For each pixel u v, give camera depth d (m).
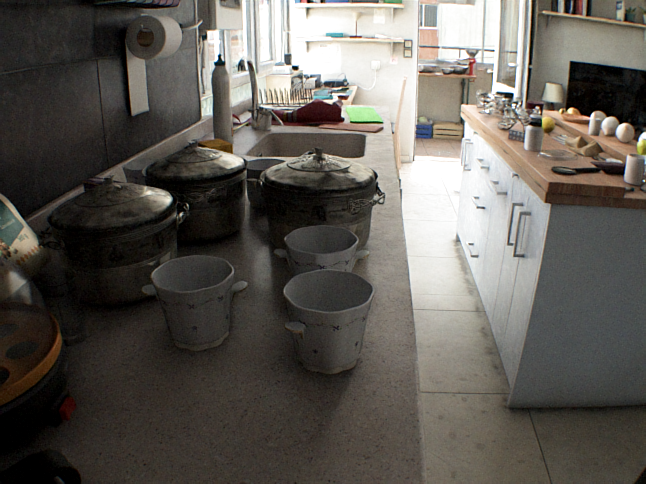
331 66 4.574
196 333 0.488
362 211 0.676
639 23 3.970
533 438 1.505
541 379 1.586
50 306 0.478
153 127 1.226
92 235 0.520
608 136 2.011
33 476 0.299
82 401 0.421
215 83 1.317
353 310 0.432
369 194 0.676
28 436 0.353
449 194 3.919
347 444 0.382
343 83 4.422
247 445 0.381
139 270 0.562
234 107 1.876
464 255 2.851
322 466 0.361
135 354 0.493
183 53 1.377
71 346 0.501
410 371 0.468
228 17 1.706
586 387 1.580
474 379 1.815
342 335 0.443
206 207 0.723
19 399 0.335
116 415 0.407
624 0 3.910
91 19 0.882
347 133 1.565
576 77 4.124
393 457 0.367
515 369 1.605
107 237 0.527
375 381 0.456
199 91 1.533
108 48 0.963
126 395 0.433
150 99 1.194
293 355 0.496
